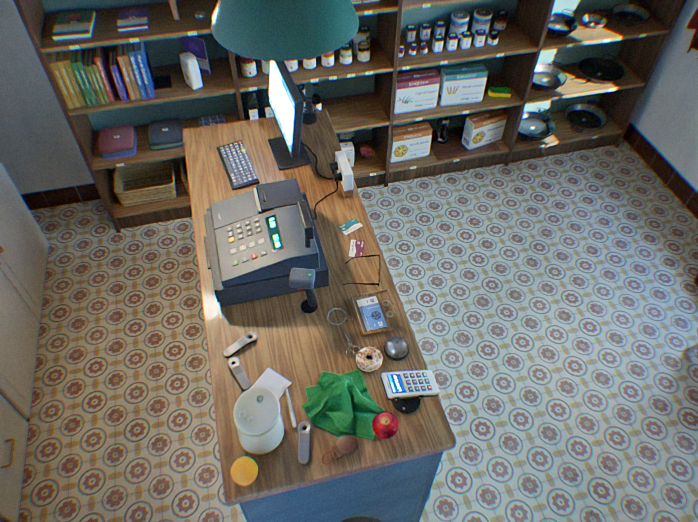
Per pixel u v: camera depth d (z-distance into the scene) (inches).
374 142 151.43
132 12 110.03
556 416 108.48
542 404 110.07
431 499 98.47
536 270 131.76
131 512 96.85
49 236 137.94
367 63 124.52
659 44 138.10
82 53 109.41
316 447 65.92
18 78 118.67
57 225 140.33
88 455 103.18
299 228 78.44
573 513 97.09
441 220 142.07
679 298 126.74
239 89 117.91
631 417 108.42
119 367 114.85
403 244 136.80
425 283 129.14
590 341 119.36
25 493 98.80
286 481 63.39
